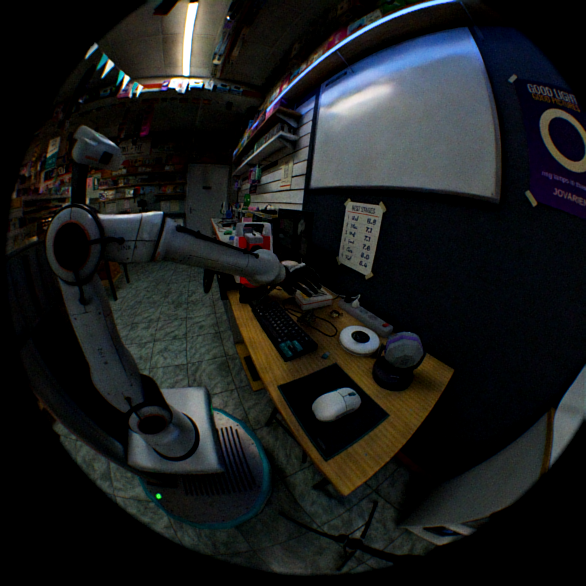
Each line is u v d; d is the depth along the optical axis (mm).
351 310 736
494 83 167
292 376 417
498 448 172
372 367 463
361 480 162
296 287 706
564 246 145
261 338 545
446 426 397
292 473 493
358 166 705
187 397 382
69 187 1968
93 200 1683
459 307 433
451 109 329
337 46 460
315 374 429
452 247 446
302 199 1131
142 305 1502
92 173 1536
